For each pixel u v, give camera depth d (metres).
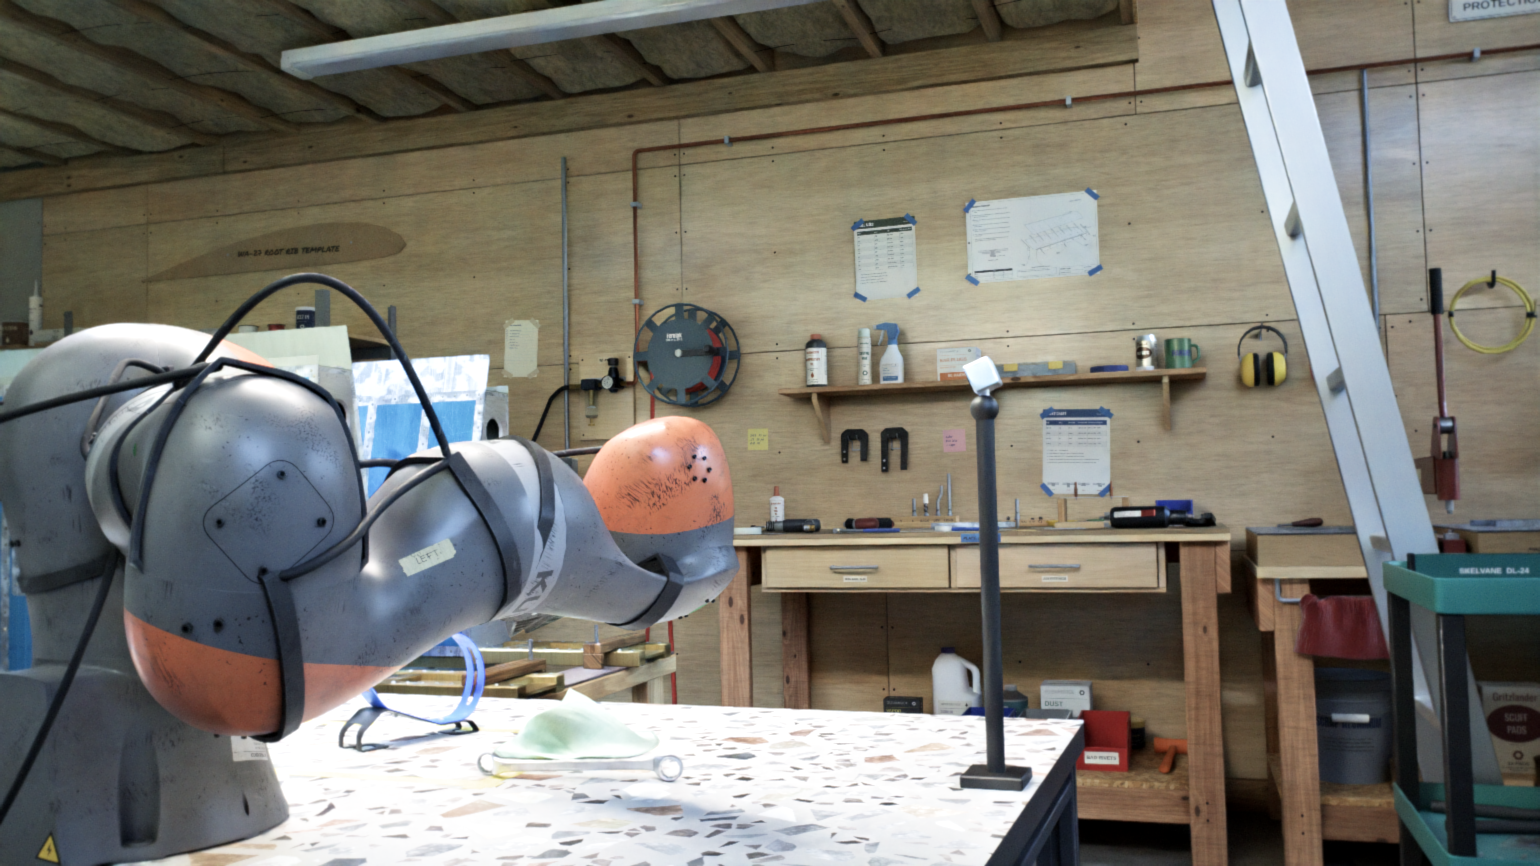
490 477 0.909
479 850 1.026
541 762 1.295
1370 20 3.982
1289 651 3.311
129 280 5.459
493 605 0.910
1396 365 3.911
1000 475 4.270
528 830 1.086
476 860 0.997
